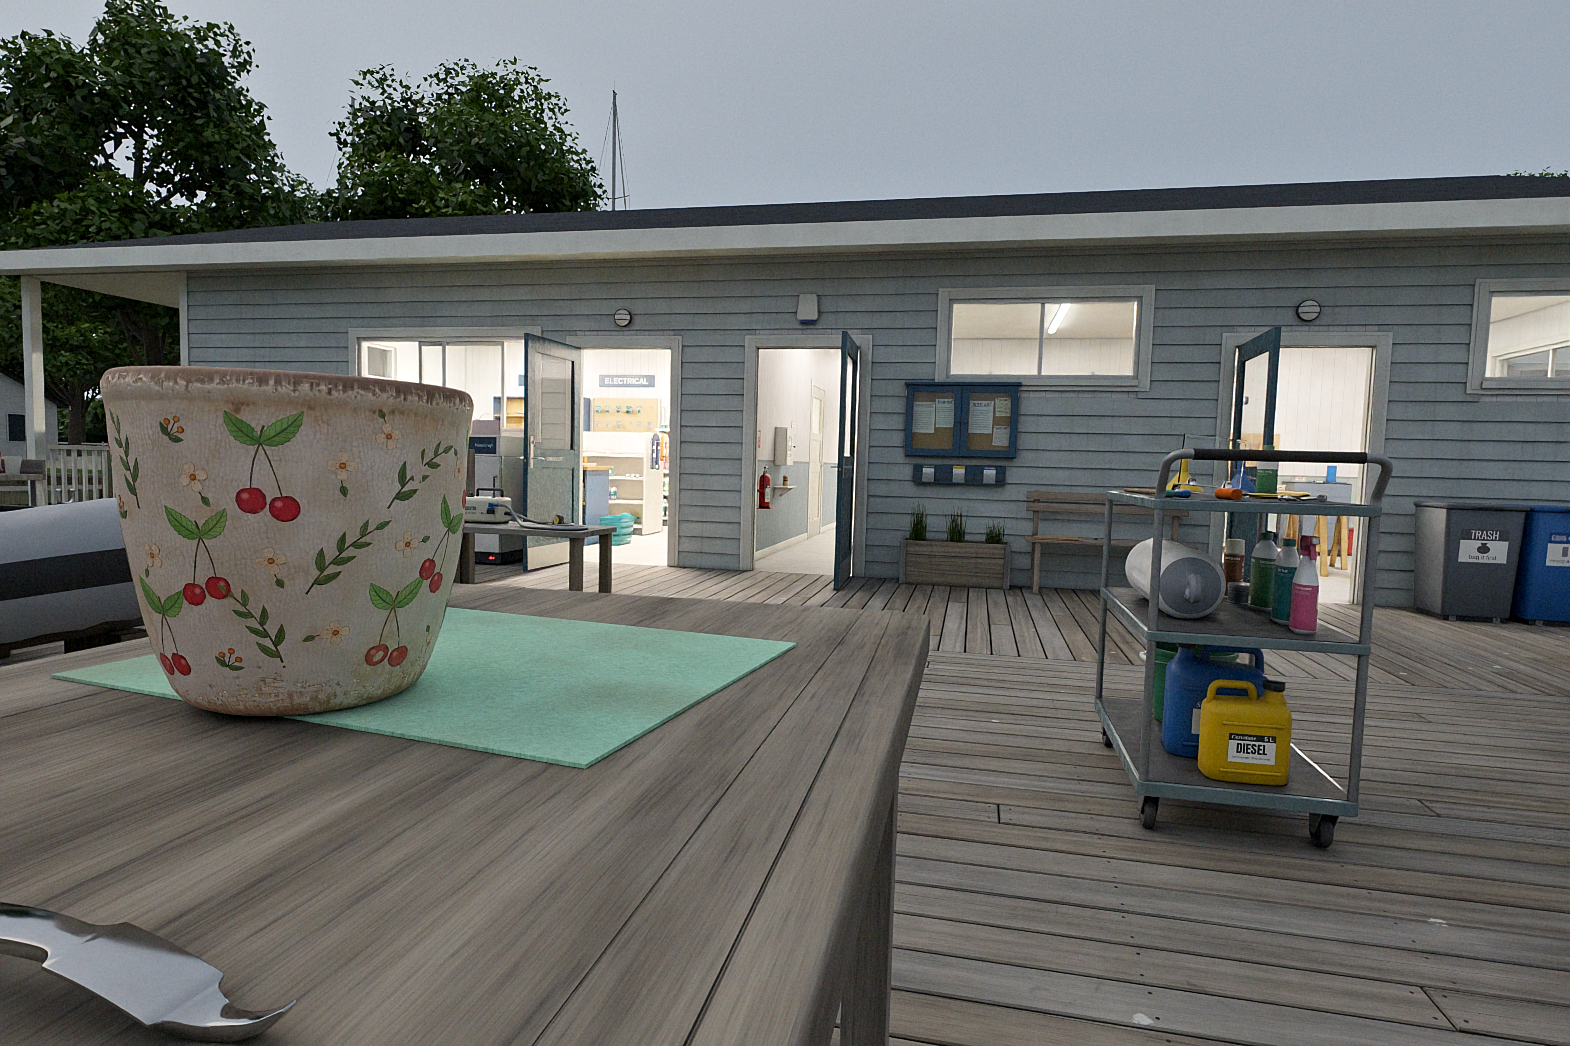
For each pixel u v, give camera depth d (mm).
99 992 225
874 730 511
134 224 23572
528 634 746
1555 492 6670
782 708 551
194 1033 226
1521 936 1943
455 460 536
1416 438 6850
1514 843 2445
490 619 810
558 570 7766
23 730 469
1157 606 2348
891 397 7754
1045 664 4551
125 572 2801
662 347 8186
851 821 379
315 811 374
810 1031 246
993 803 2639
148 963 238
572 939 280
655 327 8192
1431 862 2307
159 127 24880
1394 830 2513
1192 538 7266
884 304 7707
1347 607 6854
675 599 972
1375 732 3483
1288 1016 1633
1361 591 6997
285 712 489
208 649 466
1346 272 6892
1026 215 7338
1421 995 1711
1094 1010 1635
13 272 9707
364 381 468
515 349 14131
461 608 878
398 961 266
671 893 312
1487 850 2394
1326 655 4971
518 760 444
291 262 8791
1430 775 2991
